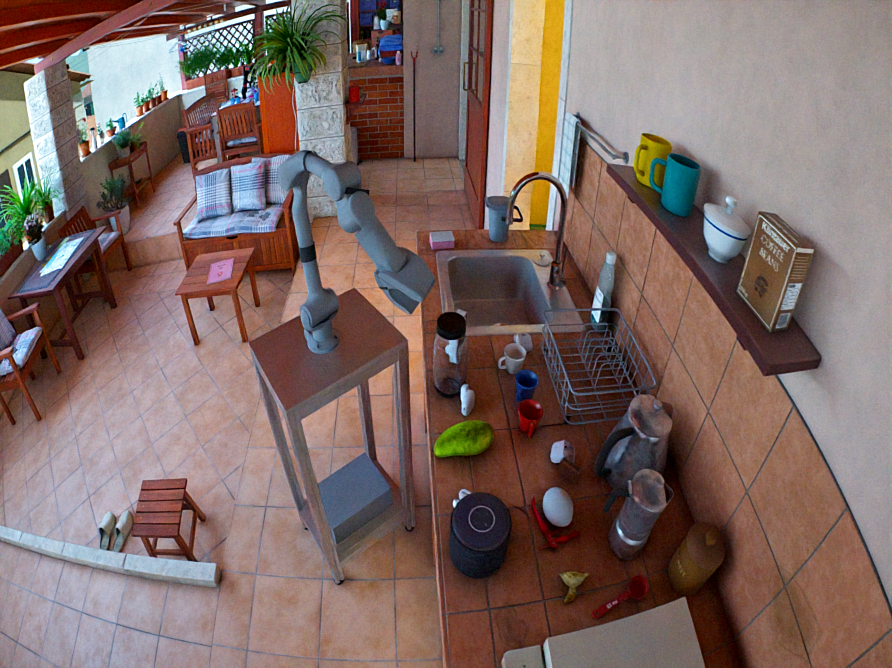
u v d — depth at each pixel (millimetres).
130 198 4941
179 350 3147
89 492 2112
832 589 404
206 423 2640
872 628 293
